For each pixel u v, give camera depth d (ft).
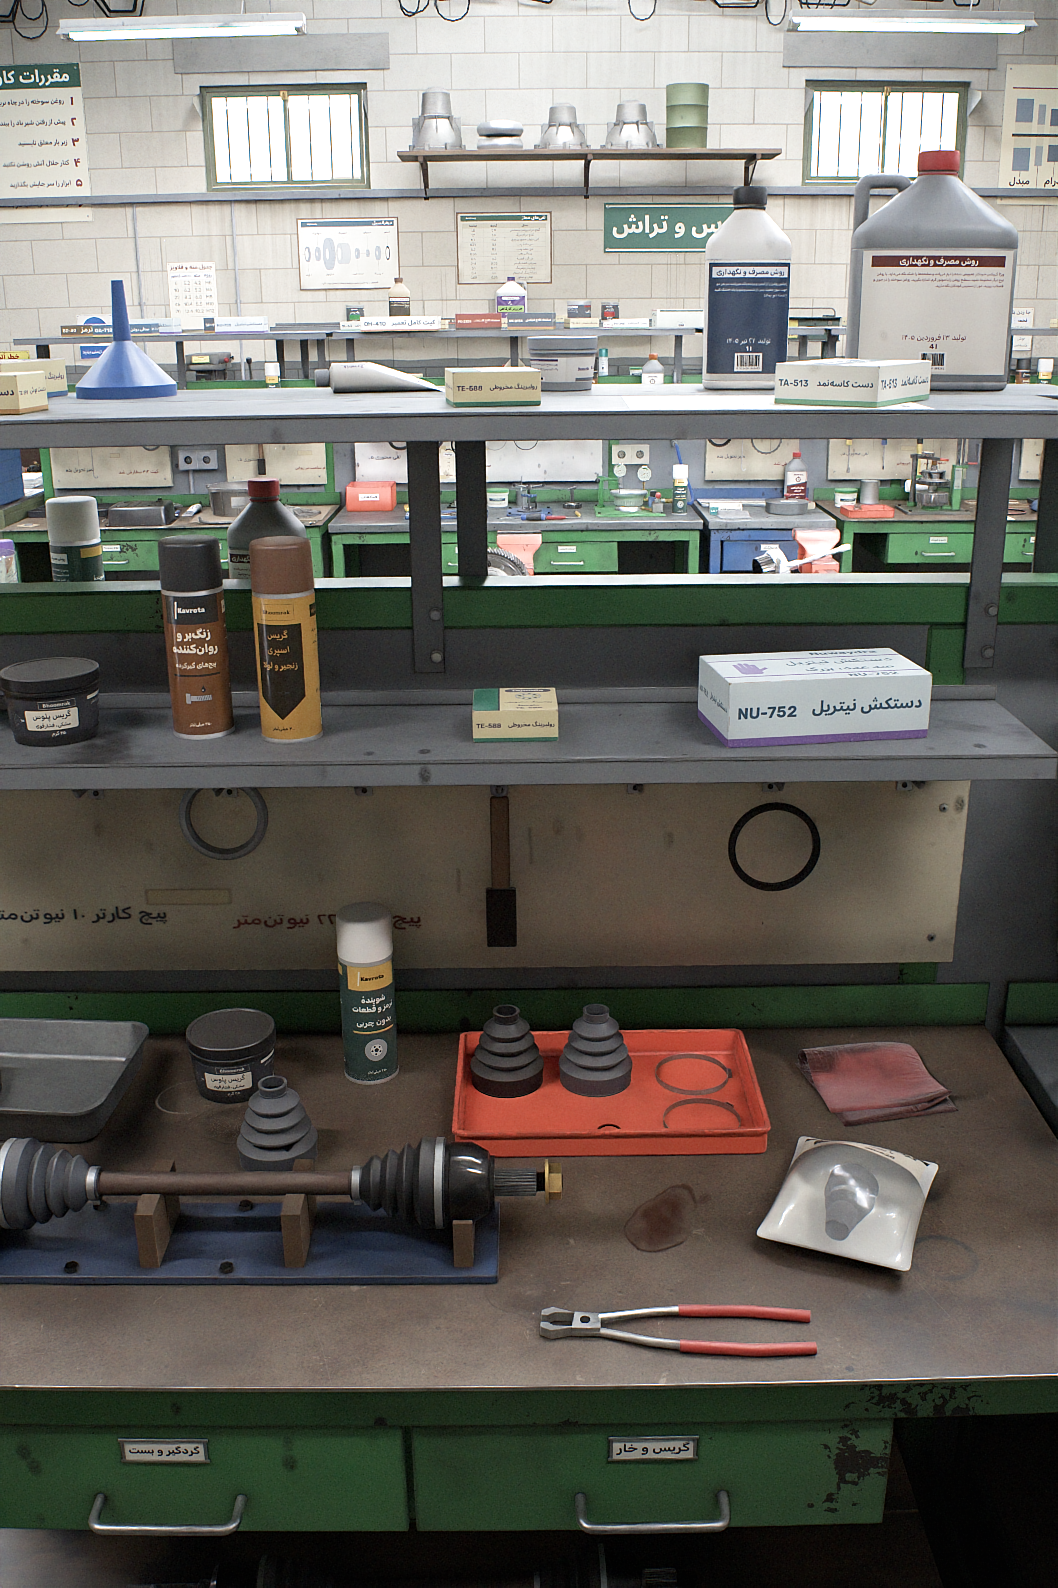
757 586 5.311
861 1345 4.071
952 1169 4.904
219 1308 4.252
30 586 5.425
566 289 28.128
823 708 4.778
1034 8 26.413
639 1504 4.156
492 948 5.686
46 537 19.643
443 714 5.202
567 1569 5.585
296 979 5.855
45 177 27.320
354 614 5.335
